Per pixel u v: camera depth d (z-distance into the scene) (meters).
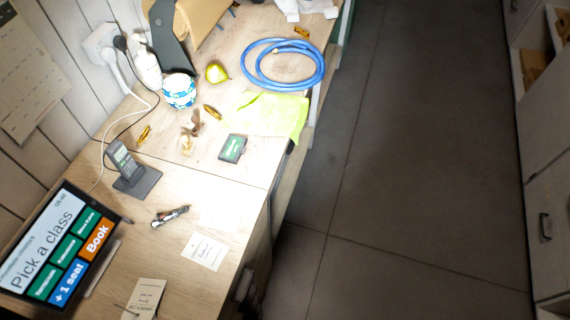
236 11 1.448
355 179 2.033
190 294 0.793
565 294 1.427
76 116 0.966
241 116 1.104
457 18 3.022
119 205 0.918
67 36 0.864
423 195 1.981
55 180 0.952
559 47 2.009
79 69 0.938
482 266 1.748
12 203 0.836
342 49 2.498
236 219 0.902
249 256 0.962
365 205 1.936
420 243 1.813
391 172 2.067
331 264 1.739
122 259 0.835
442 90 2.486
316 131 2.236
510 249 1.803
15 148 0.805
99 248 0.790
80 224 0.755
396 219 1.890
